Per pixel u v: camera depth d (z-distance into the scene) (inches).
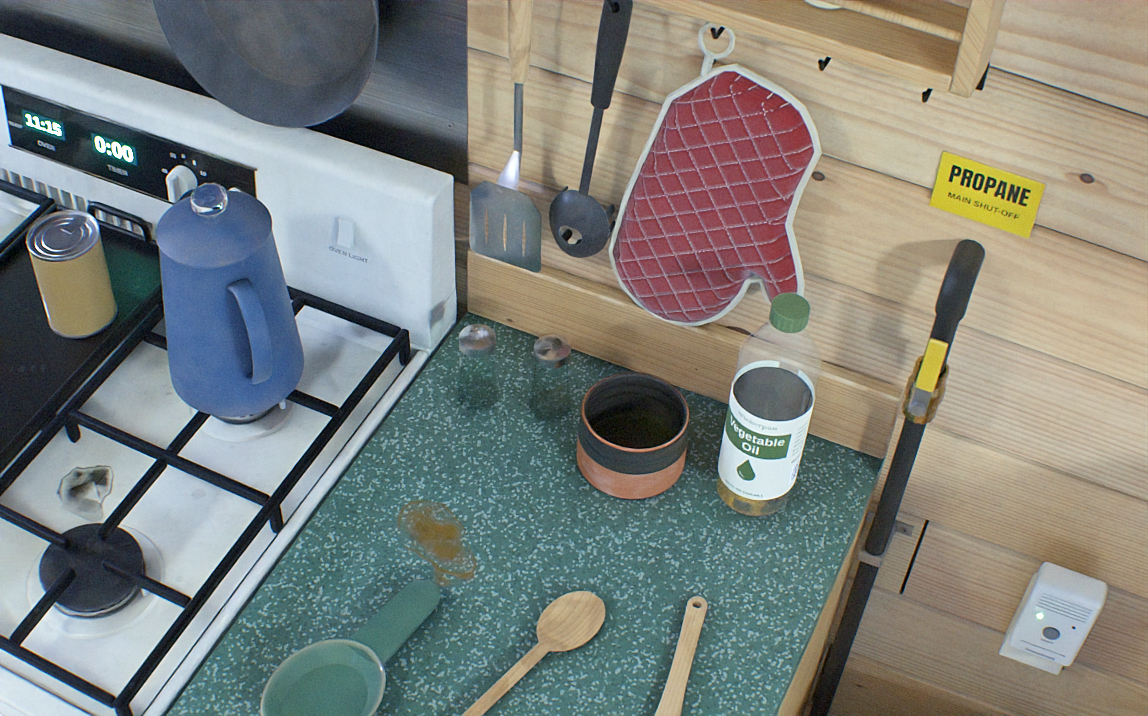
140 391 58.25
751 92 47.14
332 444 56.84
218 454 56.17
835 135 48.72
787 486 53.81
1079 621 54.98
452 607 51.20
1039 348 50.85
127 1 58.78
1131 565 55.81
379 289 58.77
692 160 49.87
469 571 52.30
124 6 59.06
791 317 48.29
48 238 55.64
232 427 56.94
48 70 59.90
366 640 49.11
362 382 56.70
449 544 53.13
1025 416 53.21
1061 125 44.63
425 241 56.09
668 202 51.60
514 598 51.61
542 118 53.76
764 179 49.04
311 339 60.76
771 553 53.50
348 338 60.86
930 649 64.61
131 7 58.92
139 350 59.85
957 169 47.33
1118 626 58.41
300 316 61.50
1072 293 48.67
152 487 54.84
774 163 48.40
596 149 51.85
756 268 51.84
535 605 51.44
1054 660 57.21
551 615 50.86
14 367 56.53
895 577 62.35
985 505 57.15
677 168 50.40
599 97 49.95
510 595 51.69
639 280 54.76
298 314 61.54
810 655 57.13
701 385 58.40
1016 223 47.72
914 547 60.56
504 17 51.35
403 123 56.79
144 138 59.23
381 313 59.61
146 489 52.84
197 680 48.45
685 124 48.99
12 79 60.69
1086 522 55.36
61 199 64.27
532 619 51.02
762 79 46.96
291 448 56.59
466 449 56.33
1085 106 43.84
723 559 53.22
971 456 55.73
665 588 52.21
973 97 45.40
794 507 55.06
